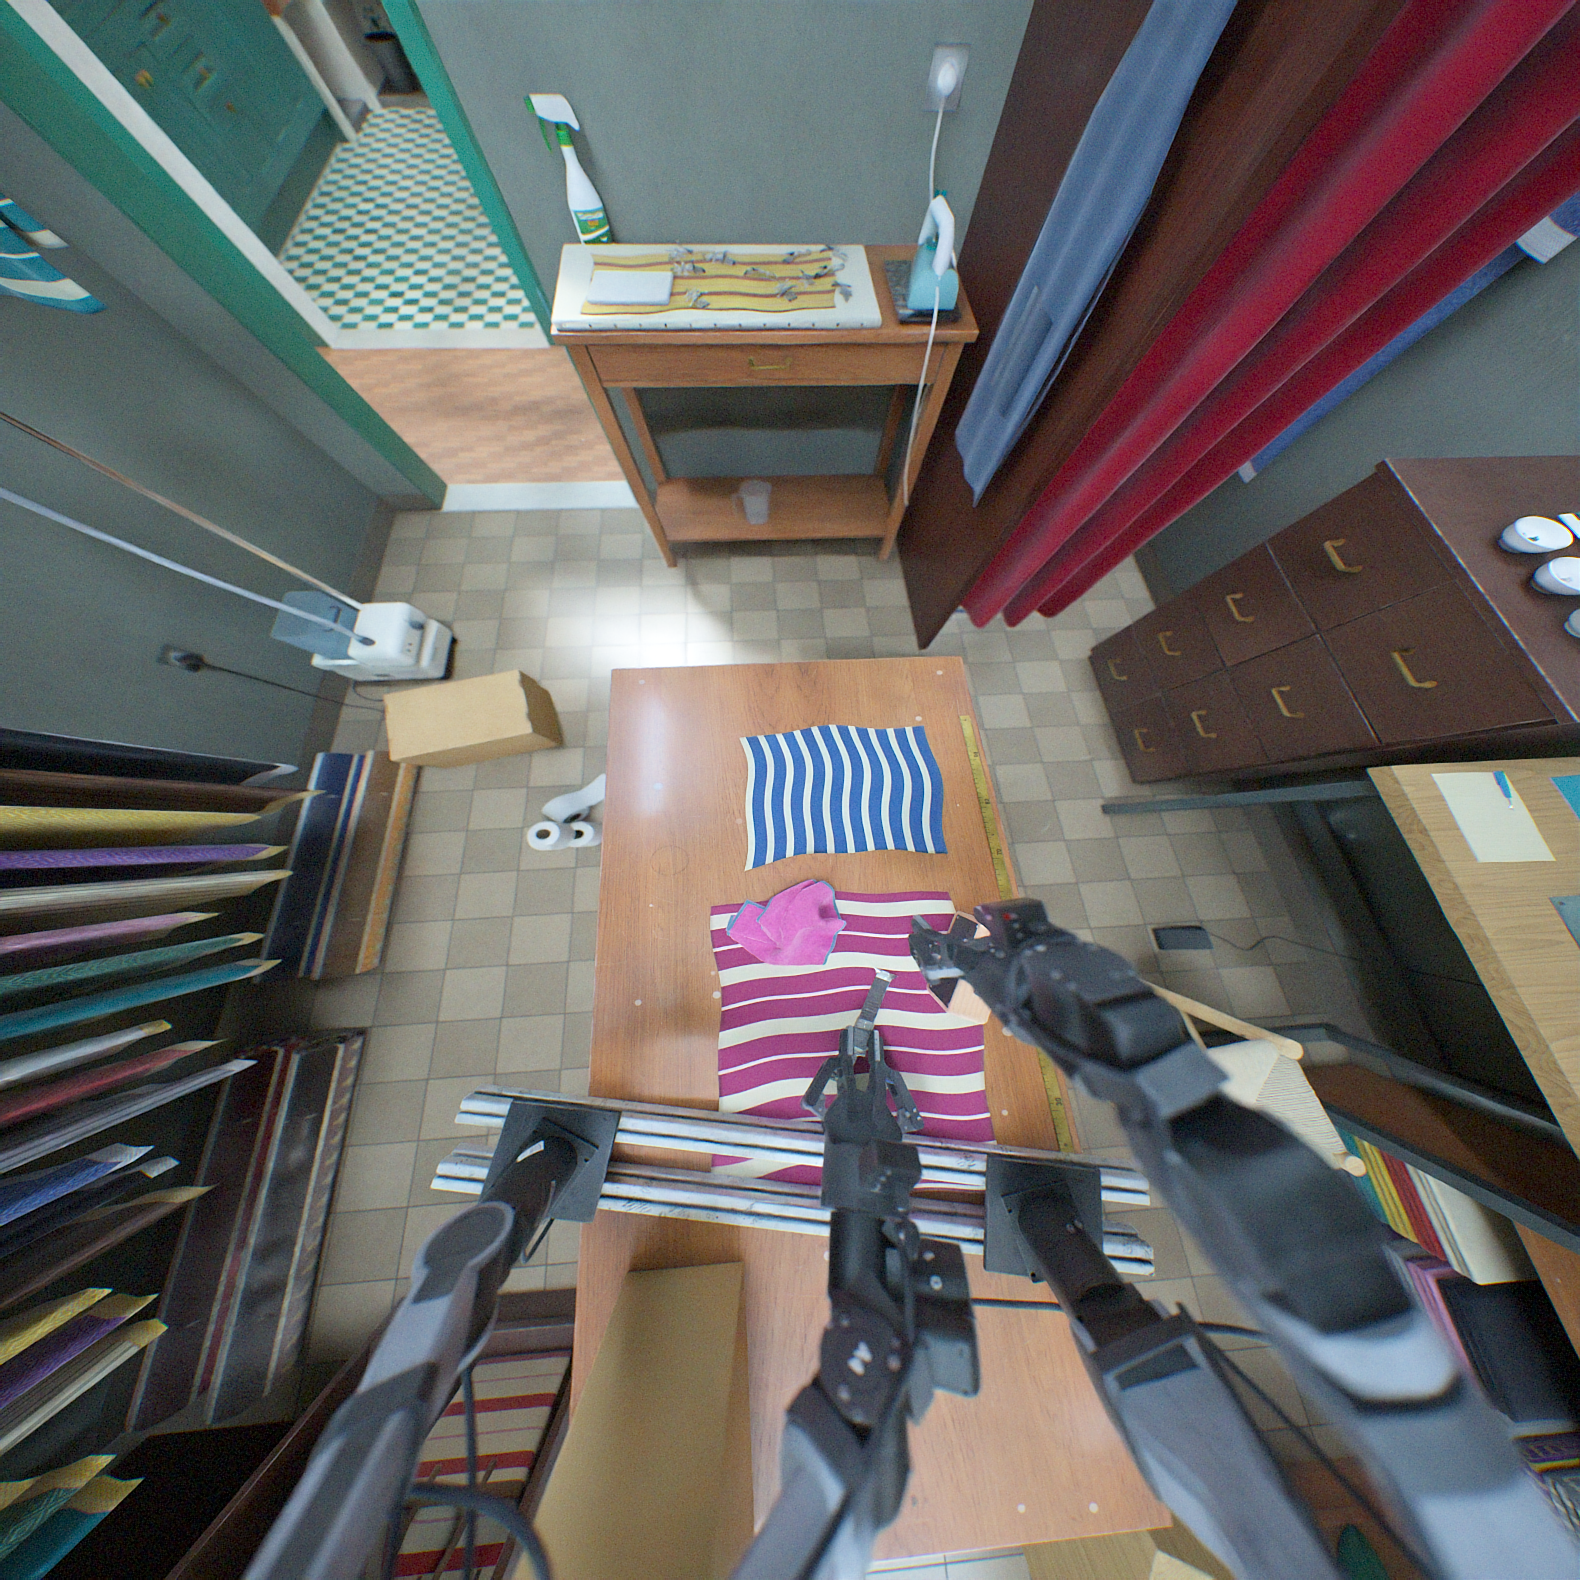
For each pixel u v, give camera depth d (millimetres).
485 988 1264
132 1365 957
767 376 1062
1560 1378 849
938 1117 475
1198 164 524
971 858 569
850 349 1012
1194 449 783
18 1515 586
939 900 550
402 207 2607
